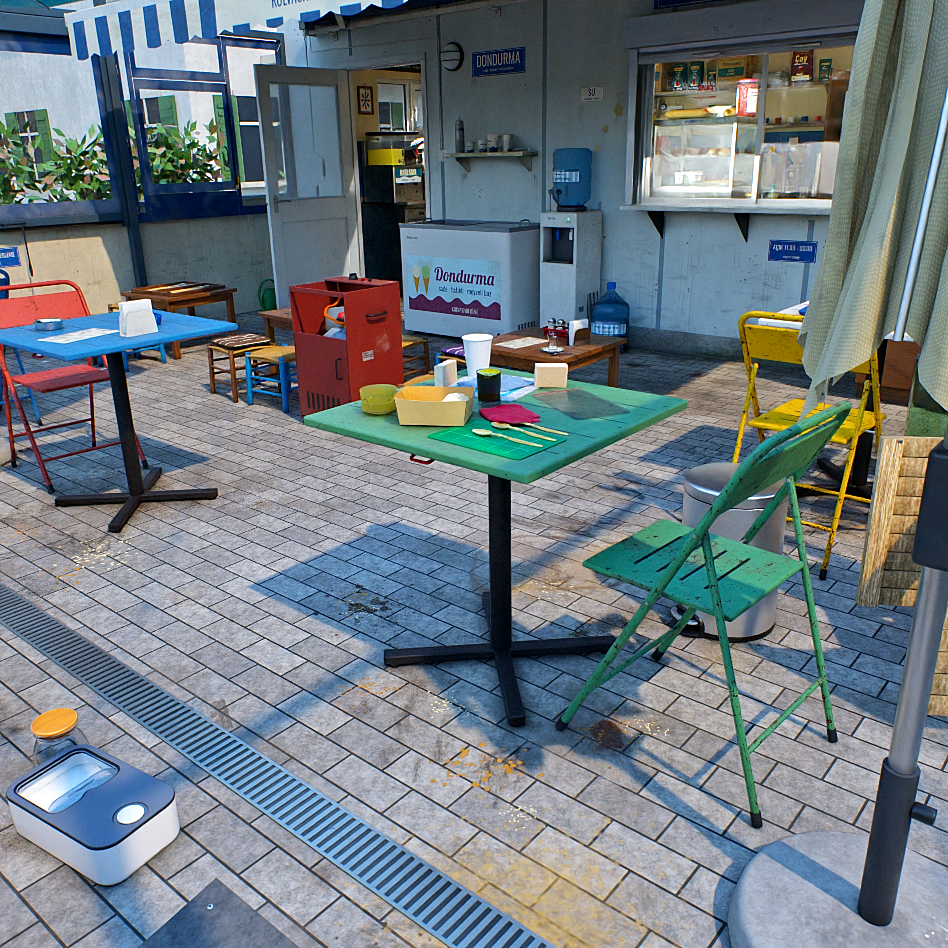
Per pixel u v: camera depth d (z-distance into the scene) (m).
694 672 2.362
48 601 2.822
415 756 2.054
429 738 2.117
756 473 1.660
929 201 0.987
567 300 6.092
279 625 2.646
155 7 5.210
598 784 1.950
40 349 3.030
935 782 1.934
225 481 3.847
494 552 2.310
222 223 7.744
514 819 1.853
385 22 6.830
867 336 1.058
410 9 6.651
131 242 7.063
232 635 2.596
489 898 1.657
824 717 2.163
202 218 7.583
